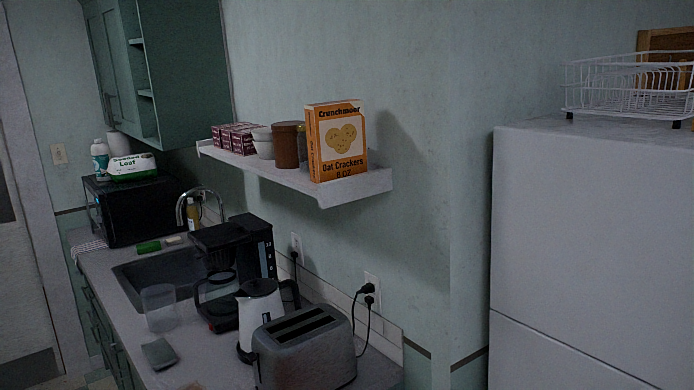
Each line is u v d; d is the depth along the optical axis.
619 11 1.403
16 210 2.738
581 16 1.307
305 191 1.262
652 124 1.021
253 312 1.489
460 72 1.098
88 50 2.735
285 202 1.871
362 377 1.433
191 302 1.923
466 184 1.183
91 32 2.599
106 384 2.950
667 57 1.559
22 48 2.566
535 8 1.197
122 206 2.467
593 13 1.334
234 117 2.067
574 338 1.063
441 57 1.088
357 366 1.482
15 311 2.835
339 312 1.407
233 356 1.570
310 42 1.497
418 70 1.154
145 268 2.334
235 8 1.859
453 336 1.273
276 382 1.269
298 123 1.374
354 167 1.299
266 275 1.748
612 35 1.407
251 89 1.898
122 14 2.008
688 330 0.870
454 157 1.141
